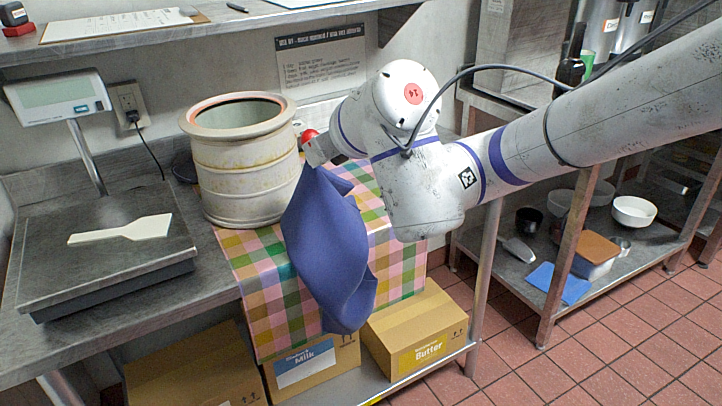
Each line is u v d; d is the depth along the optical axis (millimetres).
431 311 1482
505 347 1768
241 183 963
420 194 571
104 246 874
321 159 724
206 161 954
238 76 1282
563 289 1571
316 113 1435
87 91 935
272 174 979
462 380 1656
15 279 915
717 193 2292
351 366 1475
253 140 923
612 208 2045
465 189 594
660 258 1874
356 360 1472
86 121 1149
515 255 1920
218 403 1220
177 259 850
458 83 1666
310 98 1424
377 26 1419
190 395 1210
